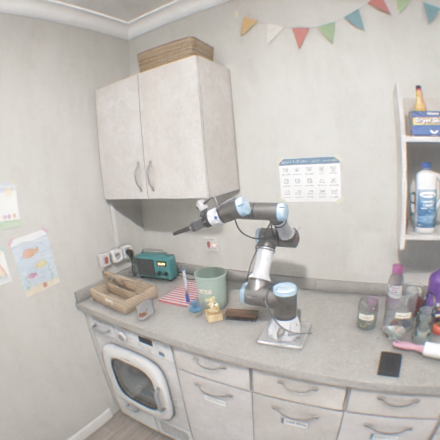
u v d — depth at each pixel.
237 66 1.429
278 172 1.454
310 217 1.423
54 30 1.242
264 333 1.115
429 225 0.946
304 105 1.317
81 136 1.507
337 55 1.182
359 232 1.317
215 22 1.423
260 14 1.299
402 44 1.023
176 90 1.261
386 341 0.949
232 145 1.492
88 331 1.556
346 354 0.926
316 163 1.352
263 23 1.305
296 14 1.216
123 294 1.516
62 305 1.413
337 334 1.057
